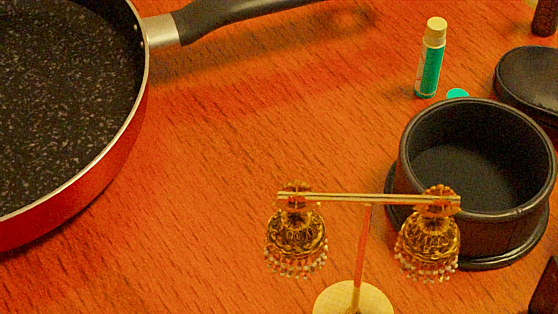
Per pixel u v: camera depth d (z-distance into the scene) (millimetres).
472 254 526
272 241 419
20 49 649
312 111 615
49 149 587
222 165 585
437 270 423
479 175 567
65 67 636
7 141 591
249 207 563
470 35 664
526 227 518
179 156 590
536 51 620
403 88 629
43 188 566
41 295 522
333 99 622
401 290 523
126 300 519
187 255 540
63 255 540
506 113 551
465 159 575
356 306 472
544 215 549
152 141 598
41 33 660
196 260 537
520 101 585
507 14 679
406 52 652
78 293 523
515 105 591
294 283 526
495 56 649
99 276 530
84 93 619
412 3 688
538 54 617
